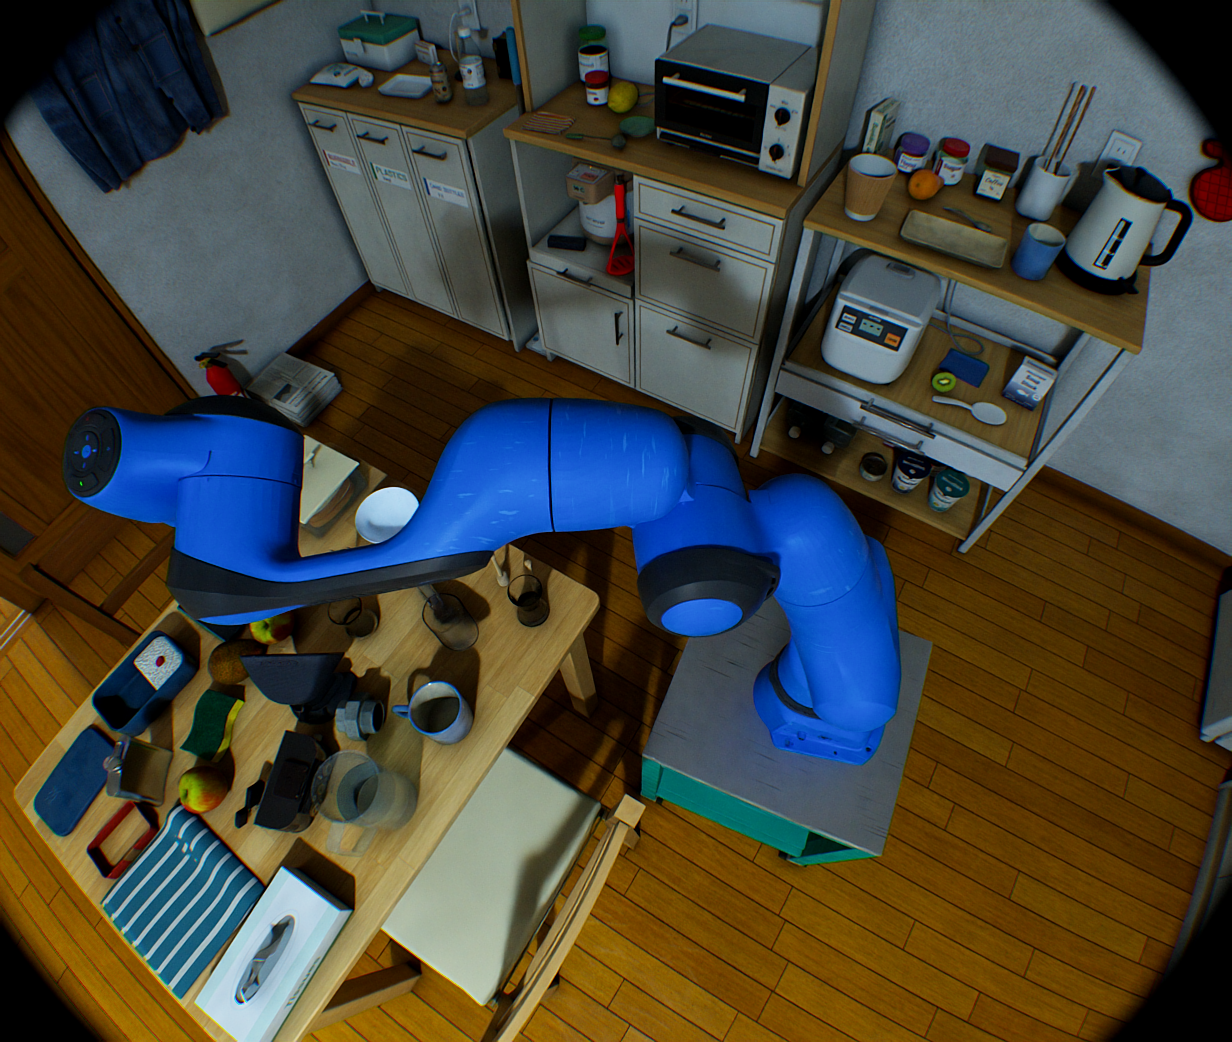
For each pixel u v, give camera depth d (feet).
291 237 7.129
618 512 1.587
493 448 1.517
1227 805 4.550
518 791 3.863
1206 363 4.603
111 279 5.568
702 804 4.465
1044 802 4.922
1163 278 4.365
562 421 1.538
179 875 2.919
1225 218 3.657
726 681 3.558
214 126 5.713
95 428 1.422
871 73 4.531
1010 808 4.925
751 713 3.460
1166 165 3.759
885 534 6.300
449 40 5.949
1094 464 6.021
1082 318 3.790
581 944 4.634
